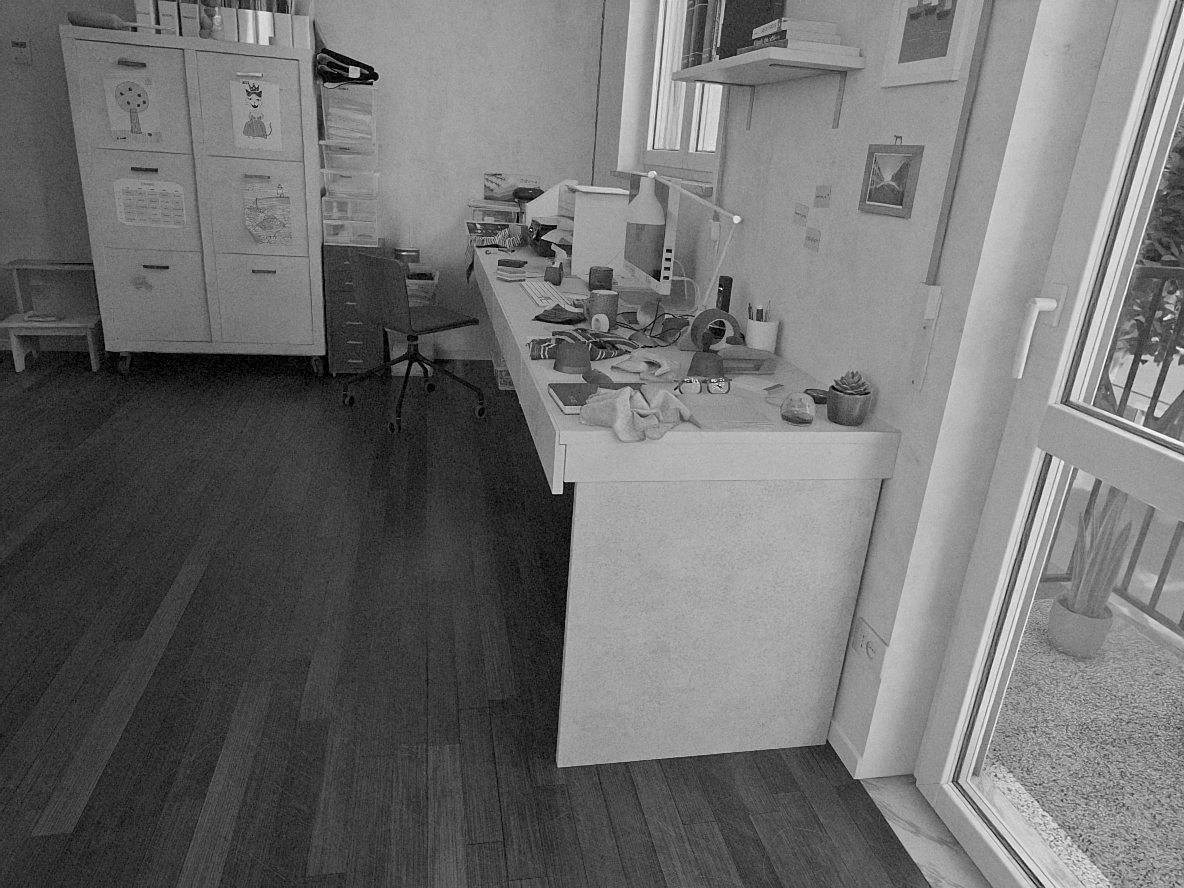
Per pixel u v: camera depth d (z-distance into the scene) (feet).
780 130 6.912
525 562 8.284
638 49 12.229
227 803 5.076
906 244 5.102
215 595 7.289
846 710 5.843
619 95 12.654
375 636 6.875
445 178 14.531
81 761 5.315
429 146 14.289
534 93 14.319
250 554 8.026
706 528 5.118
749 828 5.195
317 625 6.965
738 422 5.001
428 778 5.397
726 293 7.104
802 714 5.849
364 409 12.480
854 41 5.716
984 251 4.411
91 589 7.234
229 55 11.862
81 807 4.964
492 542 8.649
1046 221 4.421
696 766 5.689
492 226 14.056
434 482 10.035
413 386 13.811
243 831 4.884
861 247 5.630
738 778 5.609
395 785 5.318
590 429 4.754
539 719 6.034
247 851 4.752
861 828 5.265
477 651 6.780
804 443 5.038
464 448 11.216
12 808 4.919
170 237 12.570
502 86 14.176
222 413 11.836
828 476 5.161
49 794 5.041
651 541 5.072
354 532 8.629
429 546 8.457
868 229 5.540
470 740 5.769
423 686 6.297
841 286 5.902
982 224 4.405
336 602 7.325
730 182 8.049
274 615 7.059
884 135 5.345
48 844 4.698
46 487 9.106
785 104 6.815
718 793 5.462
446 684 6.341
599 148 14.119
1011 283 4.515
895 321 5.224
